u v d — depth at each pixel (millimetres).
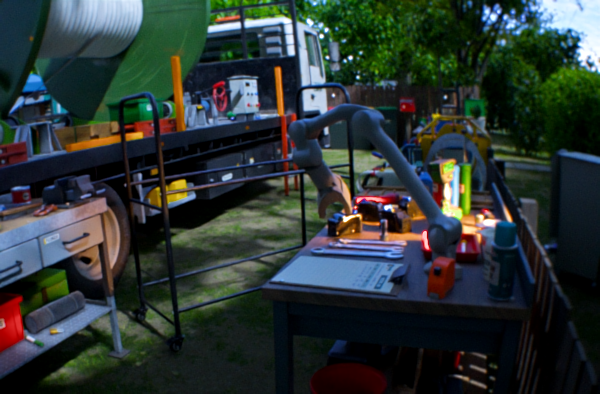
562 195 2721
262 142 6407
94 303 2539
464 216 1755
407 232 1604
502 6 9266
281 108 6177
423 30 9562
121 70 4971
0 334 2053
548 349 1098
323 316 1217
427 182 1979
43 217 2048
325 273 1280
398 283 1161
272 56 6897
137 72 4895
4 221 2058
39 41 2806
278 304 1258
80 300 2441
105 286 2475
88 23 4057
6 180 2504
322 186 1507
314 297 1186
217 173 4733
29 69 2897
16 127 2941
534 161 8739
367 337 1219
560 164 2678
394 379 1666
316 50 7892
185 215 5706
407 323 1121
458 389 1266
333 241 1573
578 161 2519
